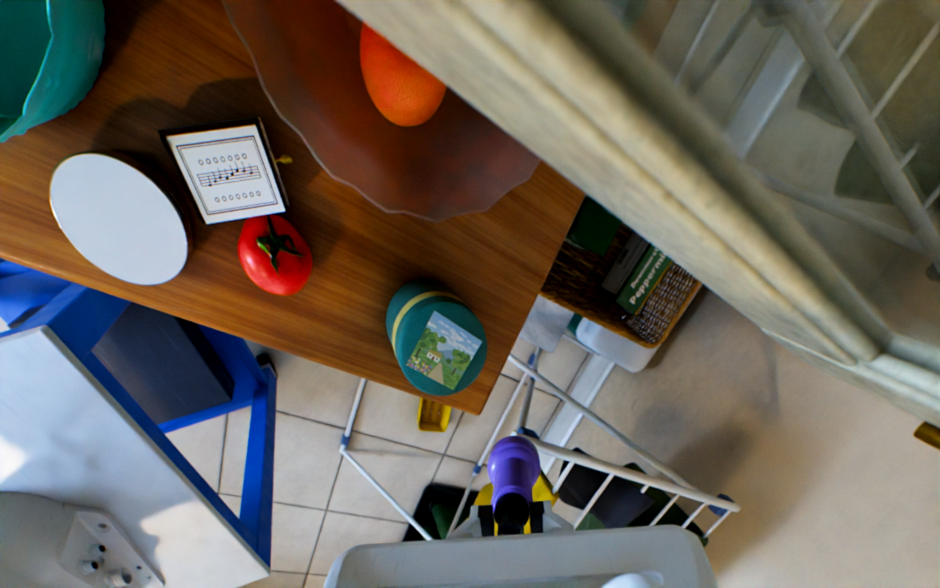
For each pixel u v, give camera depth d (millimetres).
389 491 1674
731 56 115
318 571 1843
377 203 383
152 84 300
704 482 1142
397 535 1845
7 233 326
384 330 456
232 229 364
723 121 125
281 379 1273
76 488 503
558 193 421
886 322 152
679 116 91
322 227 382
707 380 1170
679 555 214
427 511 1798
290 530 1652
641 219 128
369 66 291
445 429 1505
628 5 102
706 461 1144
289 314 419
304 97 326
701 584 197
